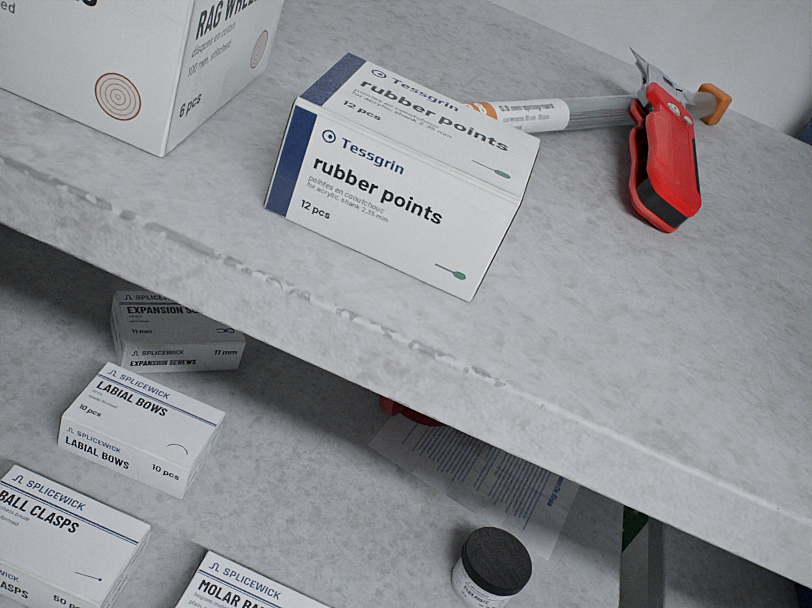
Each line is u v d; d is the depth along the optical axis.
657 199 0.431
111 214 0.304
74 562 0.522
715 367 0.360
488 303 0.338
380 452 0.728
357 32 0.514
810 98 0.667
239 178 0.345
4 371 0.658
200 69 0.334
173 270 0.311
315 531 0.643
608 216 0.437
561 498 0.761
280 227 0.329
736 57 0.664
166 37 0.307
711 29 0.658
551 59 0.602
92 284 0.765
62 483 0.601
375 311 0.309
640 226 0.441
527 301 0.349
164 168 0.332
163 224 0.305
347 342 0.309
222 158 0.352
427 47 0.535
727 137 0.604
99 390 0.630
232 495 0.643
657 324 0.370
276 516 0.642
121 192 0.311
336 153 0.312
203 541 0.604
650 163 0.439
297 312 0.307
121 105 0.327
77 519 0.544
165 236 0.304
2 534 0.520
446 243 0.321
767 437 0.333
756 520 0.307
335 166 0.315
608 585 0.702
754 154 0.595
